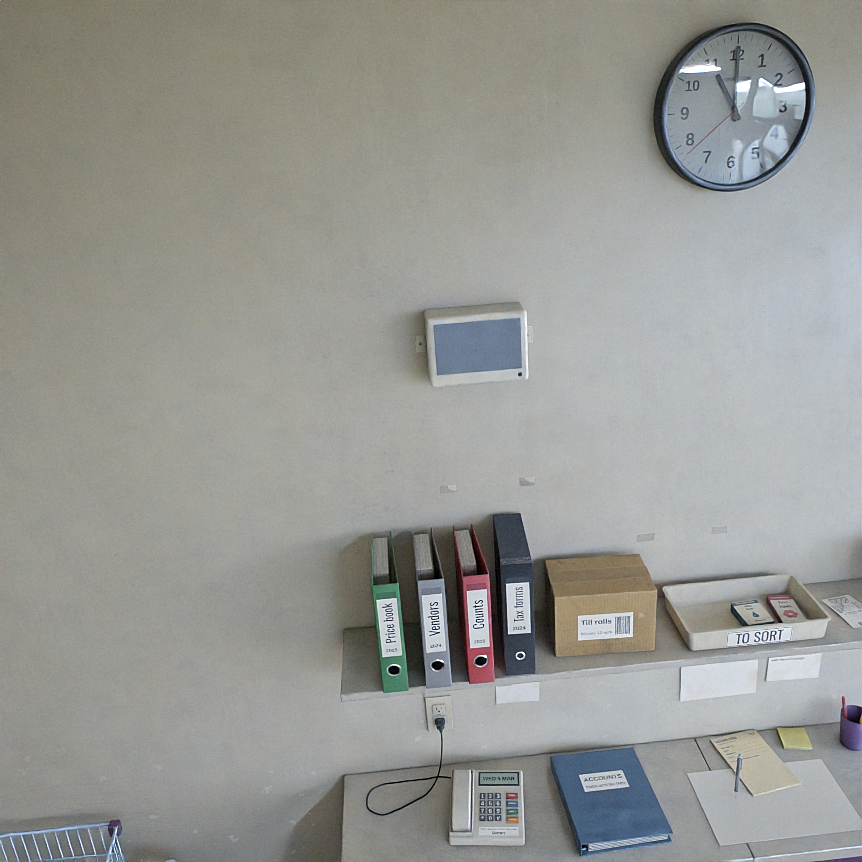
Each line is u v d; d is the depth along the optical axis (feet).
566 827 7.148
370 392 6.519
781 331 6.584
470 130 5.870
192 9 5.471
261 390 6.449
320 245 6.082
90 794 7.745
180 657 7.274
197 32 5.522
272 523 6.869
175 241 5.998
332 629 7.284
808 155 6.103
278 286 6.168
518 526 6.718
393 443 6.689
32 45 5.479
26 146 5.698
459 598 6.813
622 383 6.646
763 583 7.252
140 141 5.739
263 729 7.619
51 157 5.735
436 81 5.738
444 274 6.225
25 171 5.755
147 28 5.492
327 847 8.192
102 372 6.306
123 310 6.149
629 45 5.744
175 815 7.908
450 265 6.204
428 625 6.276
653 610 6.591
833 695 7.961
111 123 5.684
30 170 5.755
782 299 6.489
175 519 6.792
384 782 7.744
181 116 5.701
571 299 6.366
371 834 7.214
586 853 6.885
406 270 6.194
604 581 6.685
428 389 6.545
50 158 5.737
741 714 7.964
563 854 6.902
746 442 6.916
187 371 6.352
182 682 7.370
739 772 7.193
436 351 6.125
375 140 5.848
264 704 7.519
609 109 5.886
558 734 7.890
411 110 5.794
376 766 7.870
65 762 7.592
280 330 6.289
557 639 6.672
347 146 5.849
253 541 6.916
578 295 6.358
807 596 6.984
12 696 7.294
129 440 6.518
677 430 6.831
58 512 6.695
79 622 7.075
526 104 5.834
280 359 6.370
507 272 6.255
